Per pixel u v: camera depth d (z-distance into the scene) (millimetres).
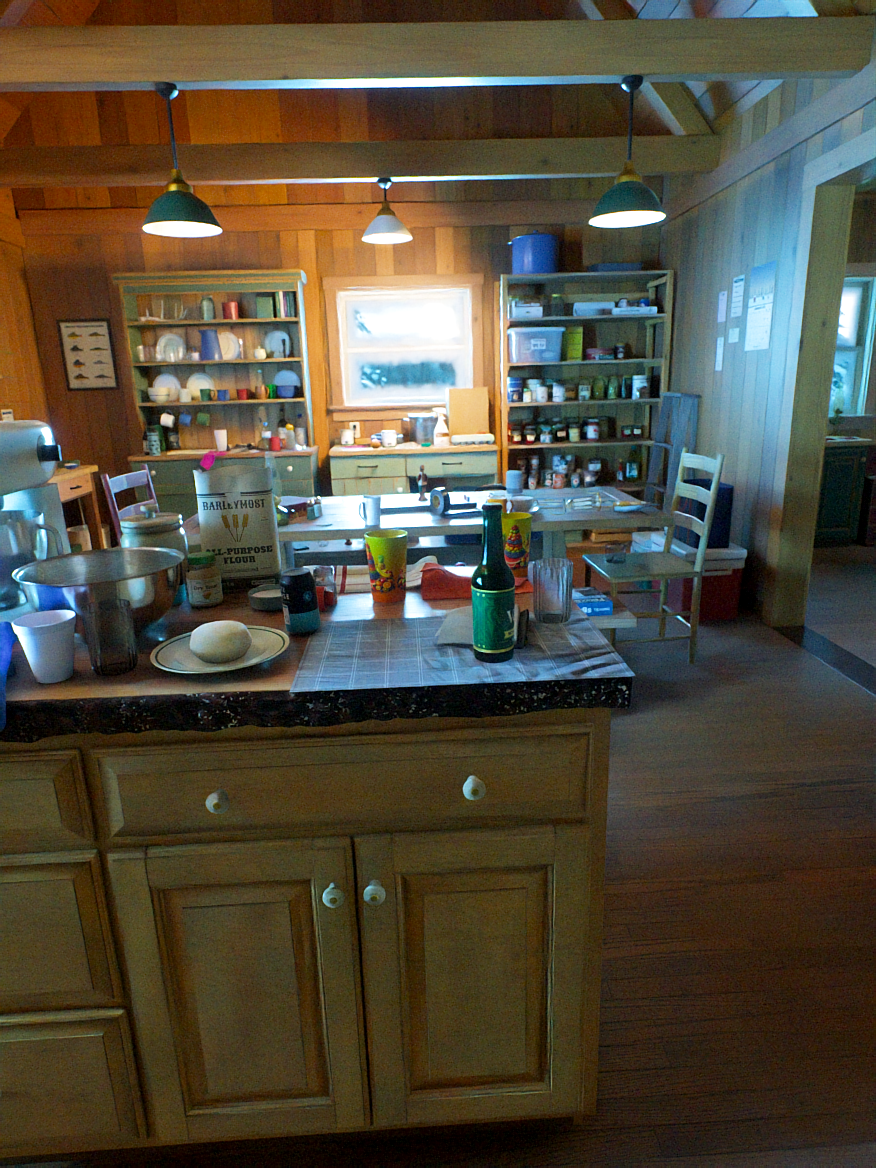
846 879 1991
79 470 4824
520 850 1084
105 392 5526
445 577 1447
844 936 1792
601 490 3814
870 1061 1468
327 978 1129
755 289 4009
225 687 1014
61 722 997
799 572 3889
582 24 2913
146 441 5247
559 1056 1193
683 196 4892
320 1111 1201
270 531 1462
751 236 4039
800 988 1645
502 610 1042
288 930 1104
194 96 5031
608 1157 1302
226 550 1453
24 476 1315
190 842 1076
